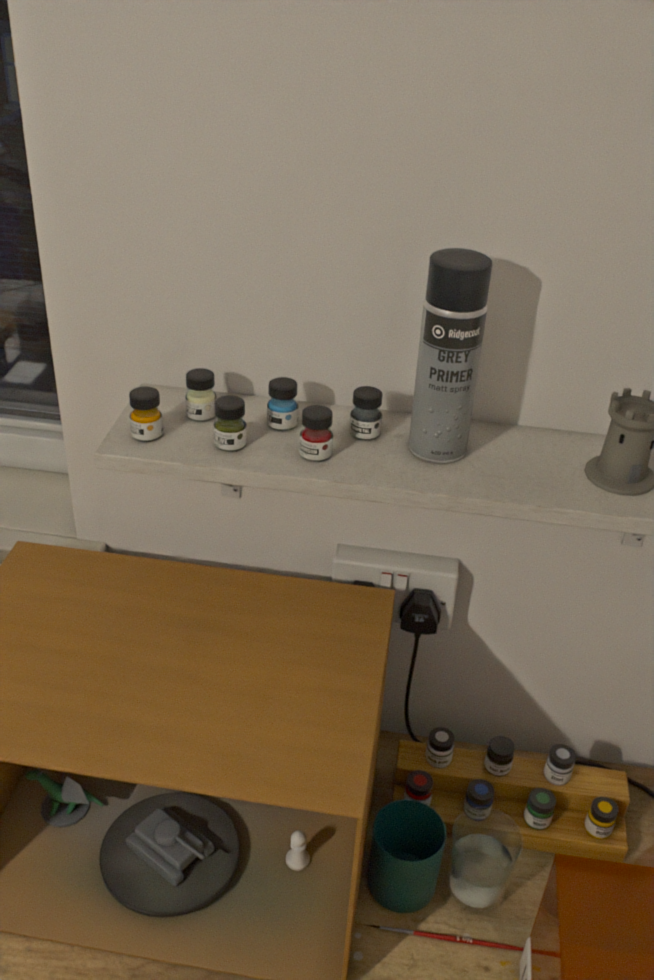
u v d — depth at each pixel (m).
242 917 1.029
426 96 0.830
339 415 0.996
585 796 1.117
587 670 1.173
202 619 0.992
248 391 1.025
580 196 0.857
